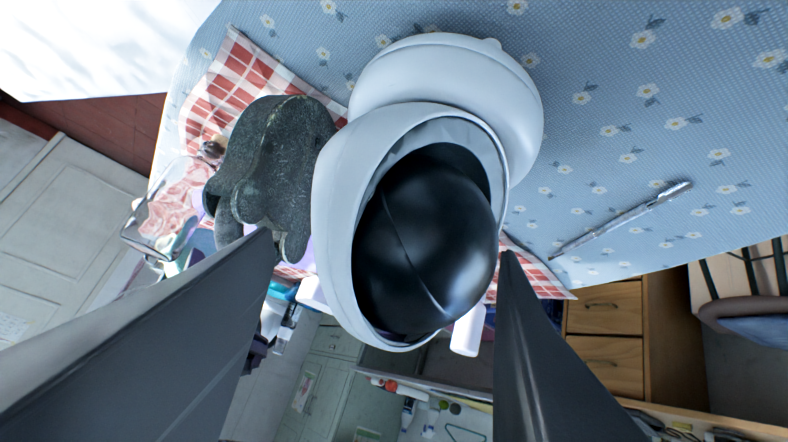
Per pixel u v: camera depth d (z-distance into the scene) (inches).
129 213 113.66
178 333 2.98
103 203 110.52
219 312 3.43
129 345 2.57
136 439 2.70
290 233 7.99
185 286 3.06
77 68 15.16
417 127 4.71
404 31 6.47
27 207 100.64
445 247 4.46
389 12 6.25
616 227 9.01
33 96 18.75
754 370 55.47
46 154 105.30
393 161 4.61
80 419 2.30
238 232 6.81
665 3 4.91
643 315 52.87
